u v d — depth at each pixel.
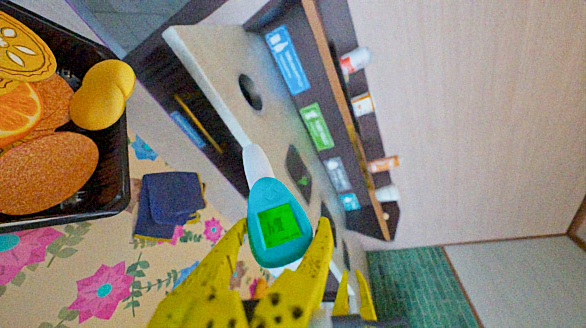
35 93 0.190
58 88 0.239
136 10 1.330
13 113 0.172
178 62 0.475
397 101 0.992
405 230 1.617
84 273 0.239
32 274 0.206
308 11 0.565
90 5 1.077
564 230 1.358
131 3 1.310
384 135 1.118
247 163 0.202
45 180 0.206
